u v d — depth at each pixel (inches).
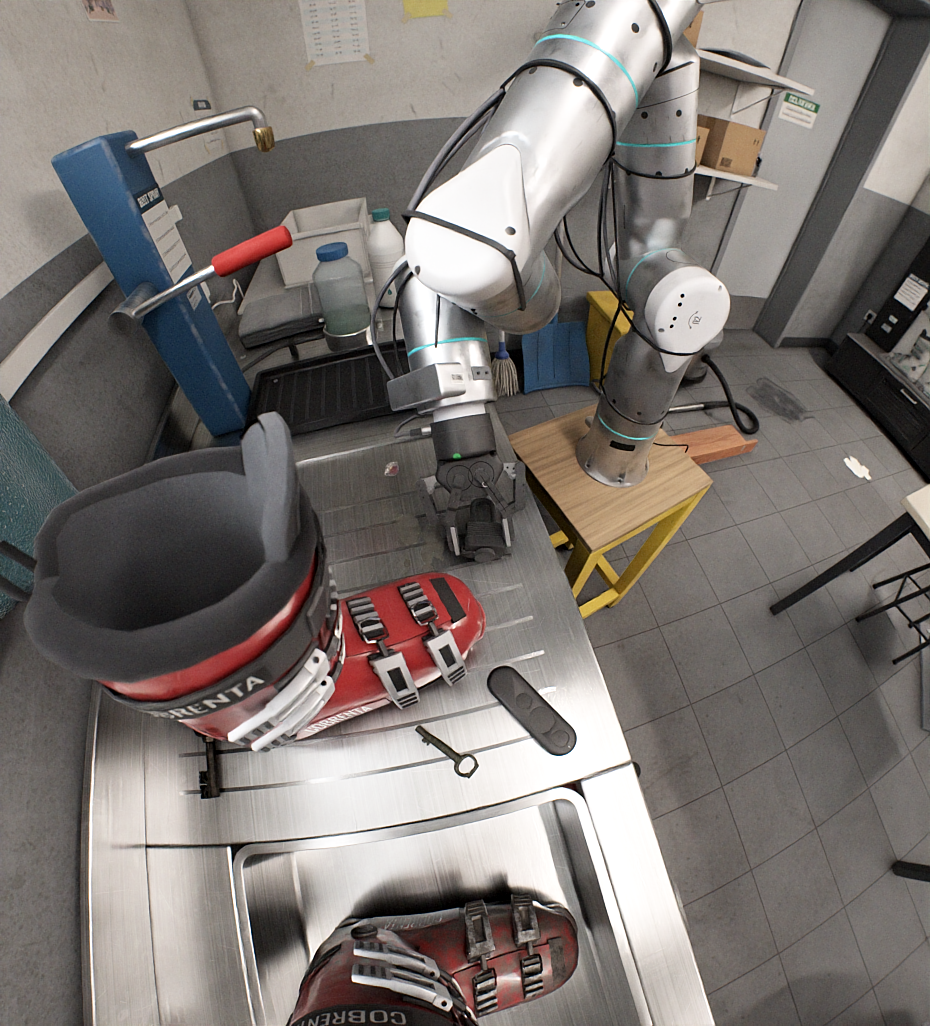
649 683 47.28
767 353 92.07
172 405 23.47
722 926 29.61
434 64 35.25
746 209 66.62
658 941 10.34
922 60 30.37
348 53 31.95
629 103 8.38
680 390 80.27
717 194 53.99
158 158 21.96
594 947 13.22
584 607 47.95
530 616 18.48
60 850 8.84
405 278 15.25
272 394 27.61
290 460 5.82
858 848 31.52
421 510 21.94
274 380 28.48
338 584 19.54
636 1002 9.06
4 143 8.91
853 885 29.11
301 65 31.79
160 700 6.04
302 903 14.52
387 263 31.20
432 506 18.95
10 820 7.57
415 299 15.53
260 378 27.94
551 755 14.98
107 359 17.95
